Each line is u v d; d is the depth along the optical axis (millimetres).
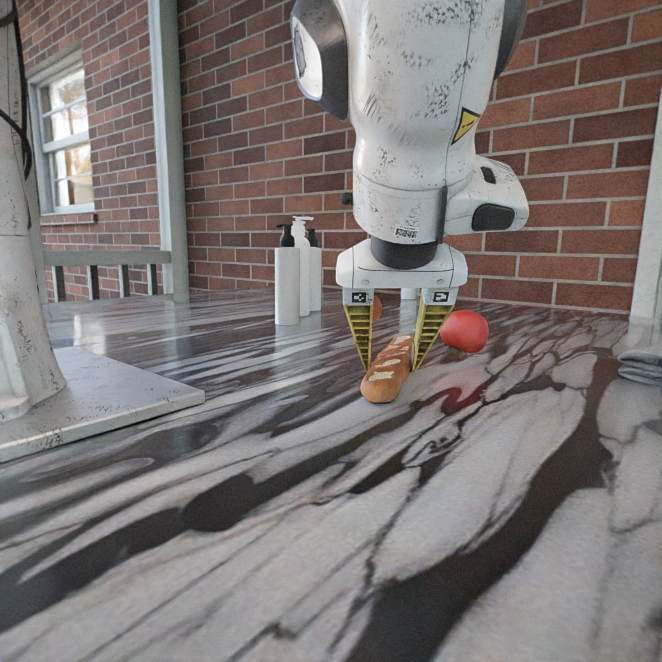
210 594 200
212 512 261
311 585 206
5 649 171
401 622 186
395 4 240
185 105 2121
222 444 349
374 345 705
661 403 457
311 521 254
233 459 325
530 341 752
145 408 391
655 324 942
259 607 193
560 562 223
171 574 211
